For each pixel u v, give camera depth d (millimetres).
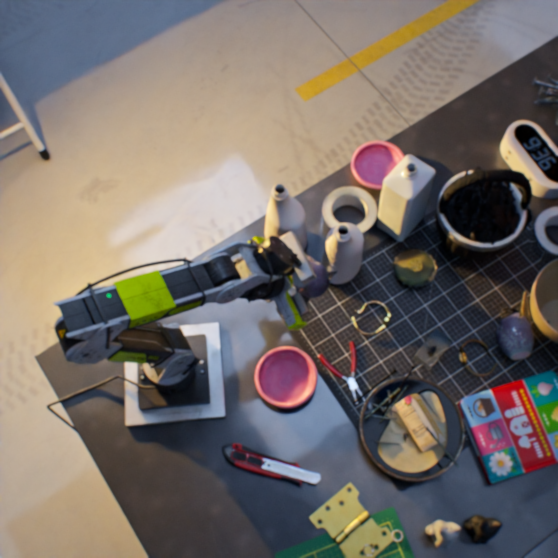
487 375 1478
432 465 1377
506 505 1379
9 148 2637
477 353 1497
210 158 2607
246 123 2666
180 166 2595
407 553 1344
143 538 1364
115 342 1165
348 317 1533
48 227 2504
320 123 2661
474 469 1406
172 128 2661
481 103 1751
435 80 2731
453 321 1526
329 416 1452
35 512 2126
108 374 1493
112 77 2759
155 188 2560
